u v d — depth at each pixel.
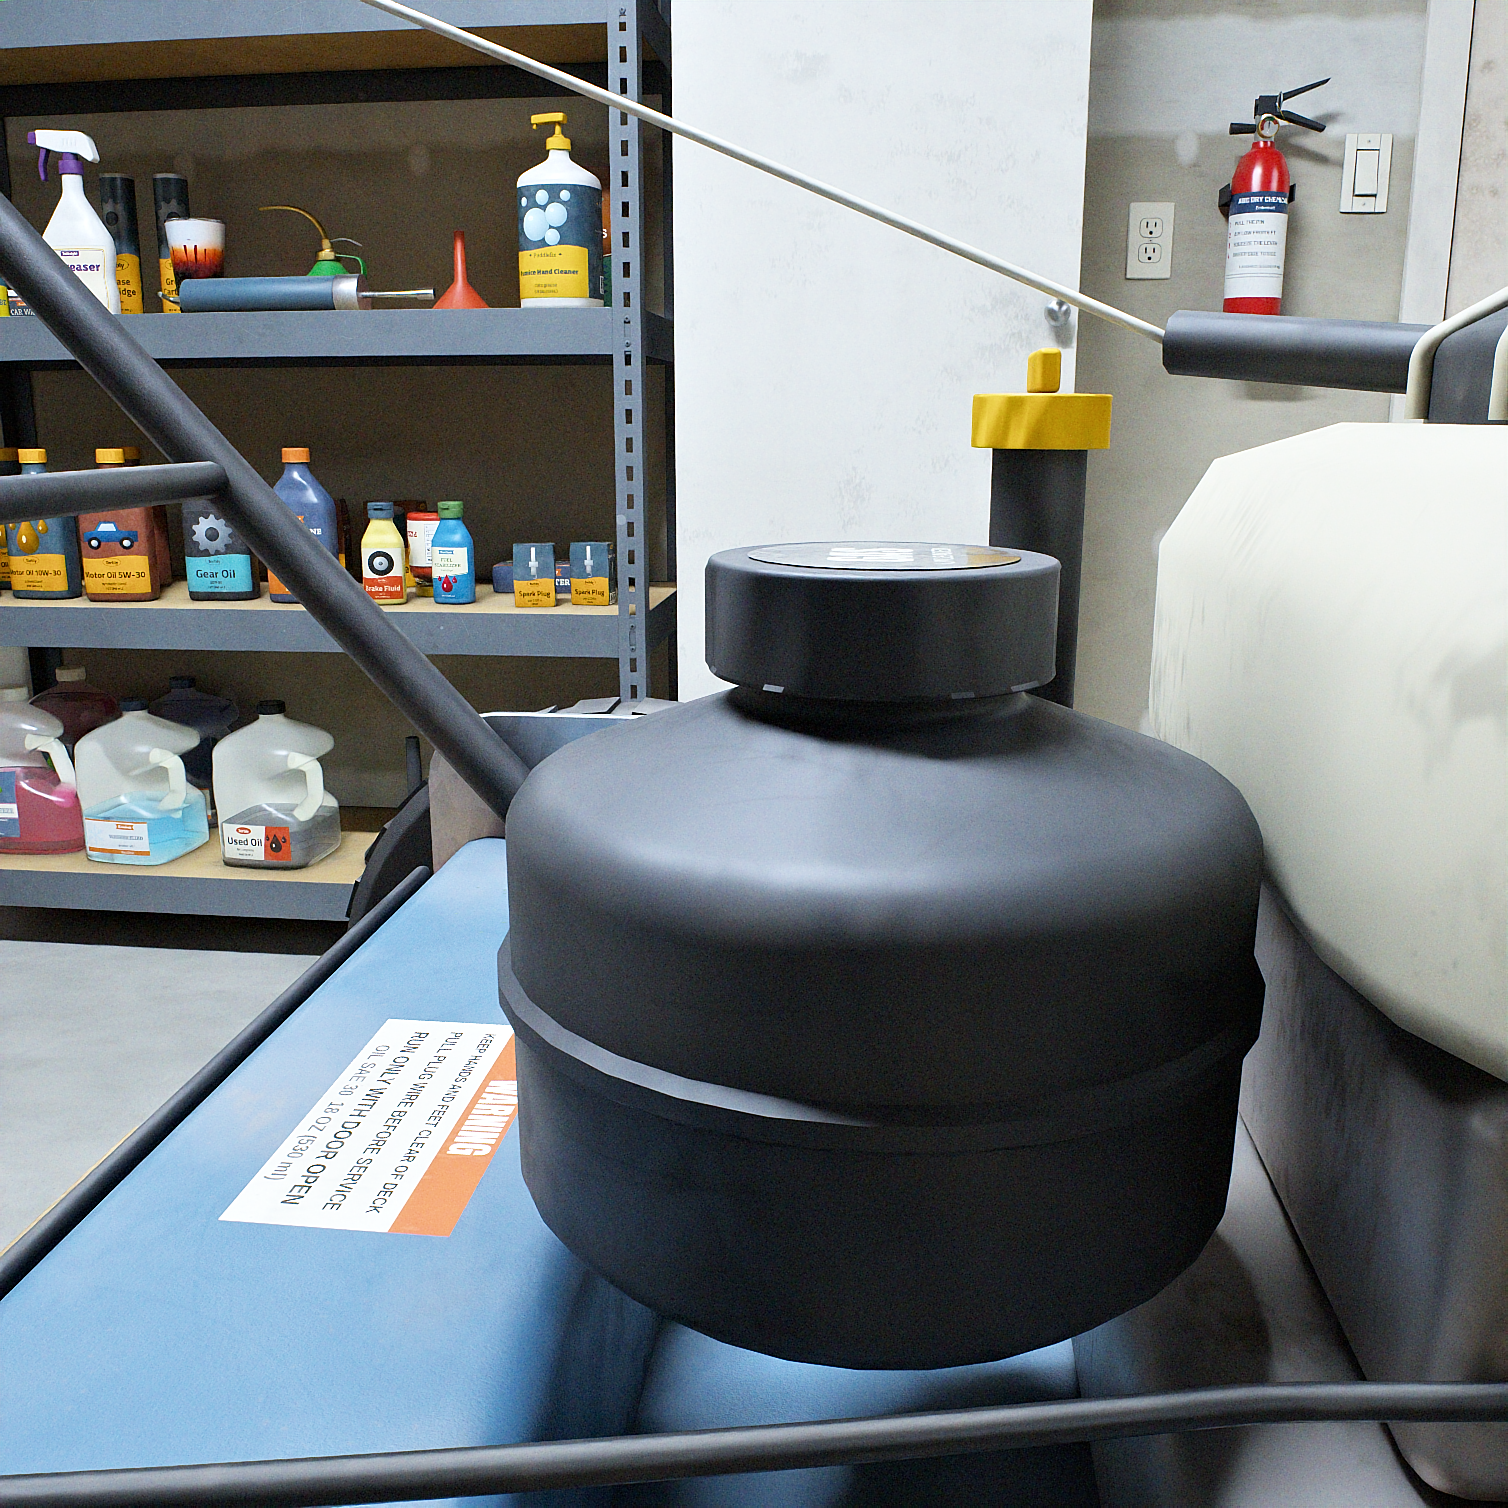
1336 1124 0.247
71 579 2.104
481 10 1.760
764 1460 0.172
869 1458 0.176
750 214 1.803
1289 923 0.281
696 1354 0.353
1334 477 0.252
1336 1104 0.248
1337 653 0.209
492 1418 0.232
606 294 2.044
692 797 0.214
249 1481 0.155
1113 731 0.247
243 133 2.230
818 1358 0.211
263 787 2.258
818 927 0.190
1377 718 0.197
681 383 1.865
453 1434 0.226
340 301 1.944
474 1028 0.376
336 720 2.458
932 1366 0.212
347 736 2.463
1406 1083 0.214
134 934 2.247
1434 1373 0.203
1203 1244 0.228
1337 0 2.020
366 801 2.489
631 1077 0.205
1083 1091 0.199
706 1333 0.217
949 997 0.190
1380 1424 0.227
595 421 2.284
